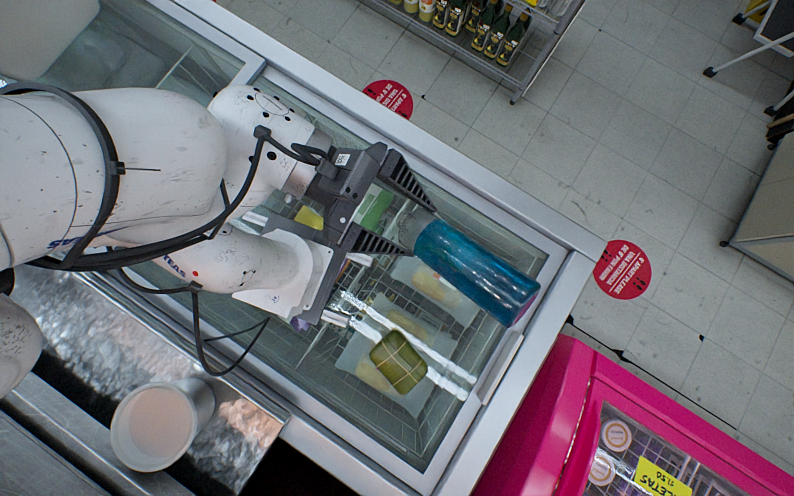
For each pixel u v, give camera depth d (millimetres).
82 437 432
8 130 127
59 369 511
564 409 586
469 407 572
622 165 1524
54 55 641
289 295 501
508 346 573
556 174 1512
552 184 1504
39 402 440
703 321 1418
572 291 585
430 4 1341
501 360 565
